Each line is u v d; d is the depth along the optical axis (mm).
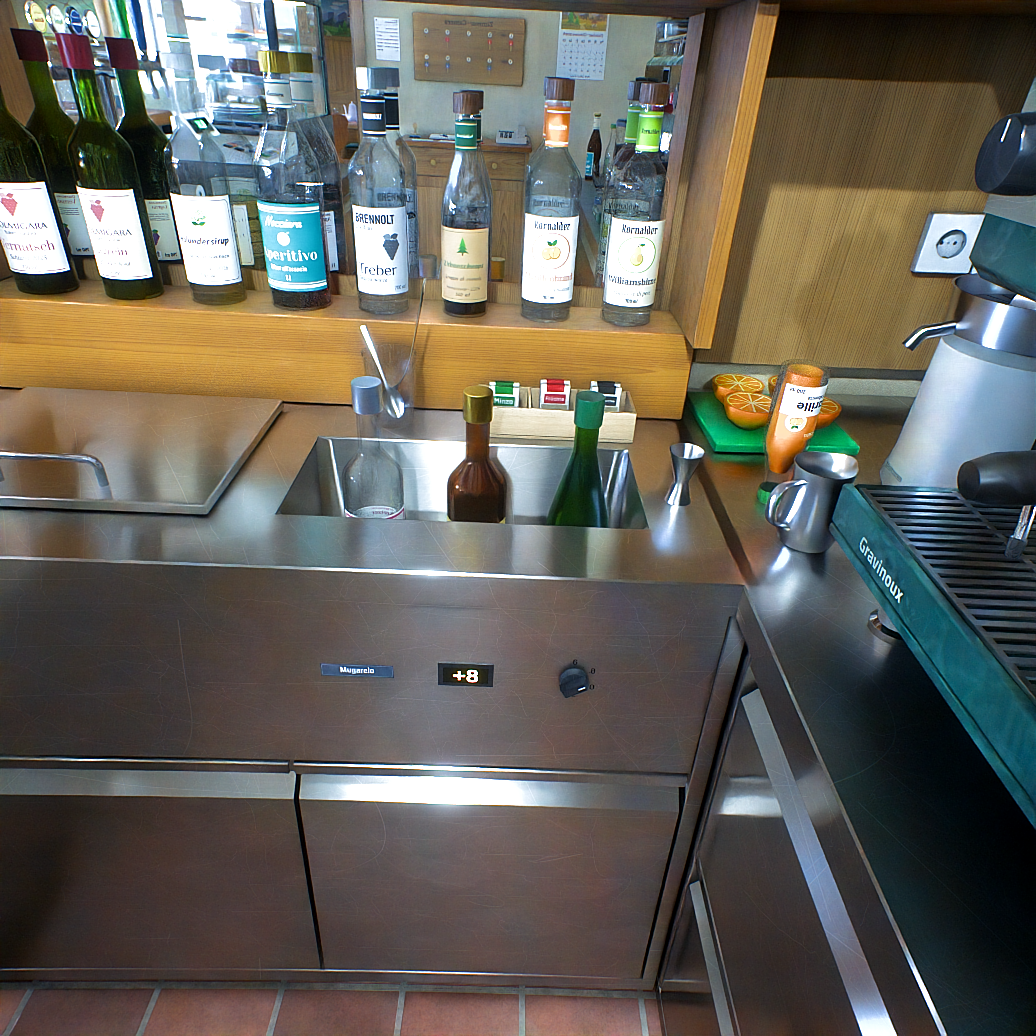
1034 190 479
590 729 848
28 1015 1190
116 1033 1171
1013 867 484
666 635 773
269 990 1227
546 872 986
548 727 847
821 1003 582
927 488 666
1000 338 748
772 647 655
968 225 1043
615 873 986
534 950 1085
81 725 847
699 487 905
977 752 564
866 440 1048
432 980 1129
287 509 852
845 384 1200
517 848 960
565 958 1096
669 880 993
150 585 736
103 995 1215
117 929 1055
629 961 1098
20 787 905
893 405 1167
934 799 525
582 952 1087
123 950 1083
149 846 958
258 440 944
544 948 1082
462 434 1005
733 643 773
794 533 775
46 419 946
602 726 846
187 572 728
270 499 834
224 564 724
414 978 1126
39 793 904
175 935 1064
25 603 754
